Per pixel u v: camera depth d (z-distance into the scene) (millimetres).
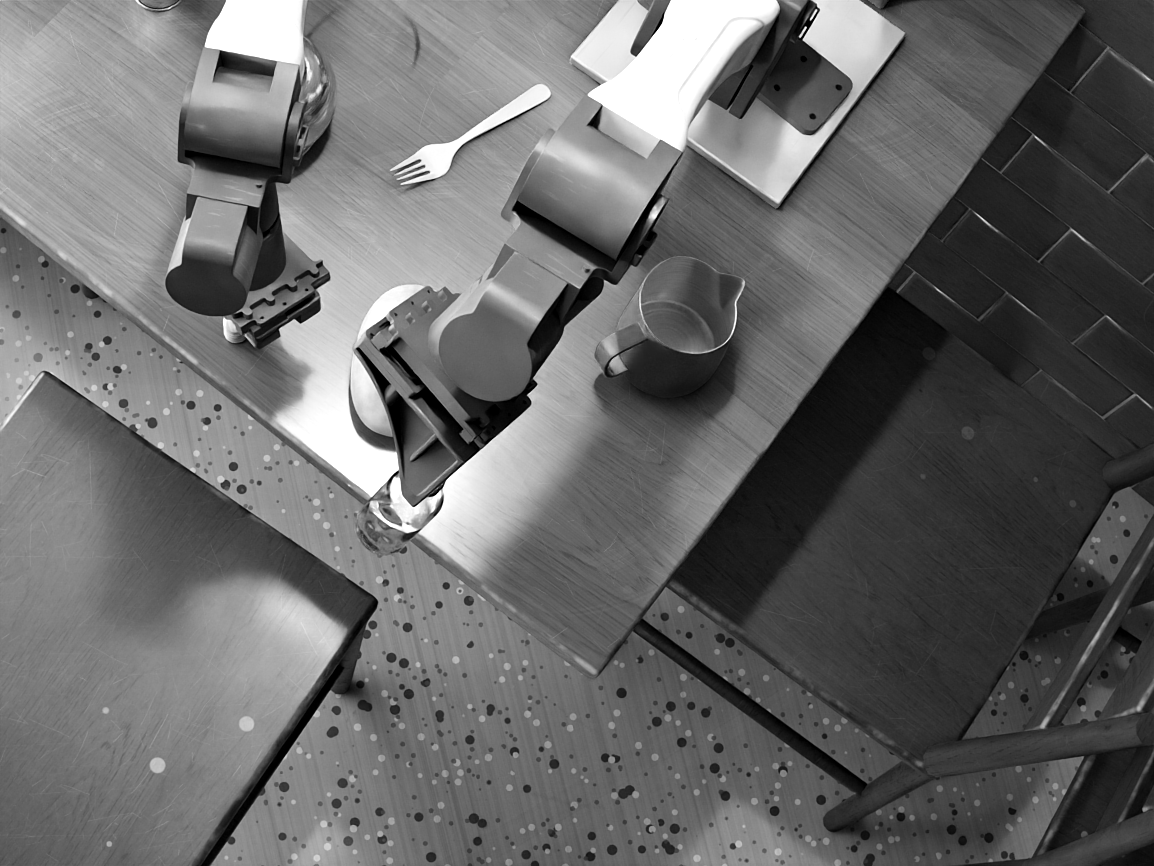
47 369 2226
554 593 1479
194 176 1236
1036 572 1860
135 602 1711
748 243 1589
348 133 1559
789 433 1859
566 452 1512
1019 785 2275
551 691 2217
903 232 1615
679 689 2242
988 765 1663
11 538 1708
